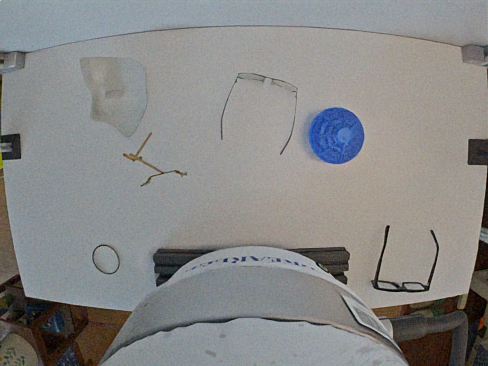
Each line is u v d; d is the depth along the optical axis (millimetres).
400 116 566
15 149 552
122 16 447
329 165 579
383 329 55
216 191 583
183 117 562
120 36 535
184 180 580
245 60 548
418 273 617
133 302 618
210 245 599
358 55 548
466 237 607
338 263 573
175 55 544
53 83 545
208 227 594
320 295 55
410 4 392
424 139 573
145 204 586
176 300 54
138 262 604
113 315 1383
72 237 595
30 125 557
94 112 552
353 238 601
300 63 550
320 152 513
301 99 560
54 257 602
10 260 1339
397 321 91
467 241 608
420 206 594
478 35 457
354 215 594
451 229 603
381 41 543
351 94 559
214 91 556
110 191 581
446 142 574
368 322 51
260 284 56
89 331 1400
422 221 599
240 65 549
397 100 561
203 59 546
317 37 542
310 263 107
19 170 571
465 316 90
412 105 562
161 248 599
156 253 570
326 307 51
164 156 572
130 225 592
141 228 593
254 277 59
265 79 554
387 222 597
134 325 52
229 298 50
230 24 529
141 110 536
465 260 616
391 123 568
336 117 492
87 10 399
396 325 90
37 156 568
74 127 561
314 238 600
